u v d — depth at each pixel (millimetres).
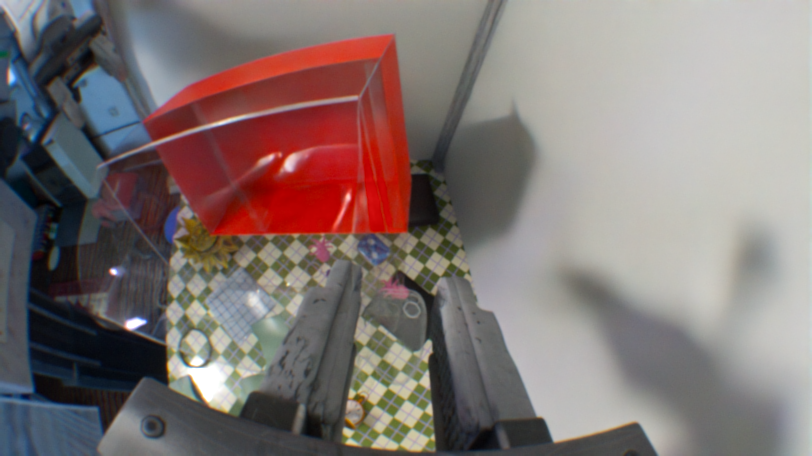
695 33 105
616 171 224
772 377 56
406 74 456
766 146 75
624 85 194
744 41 65
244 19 293
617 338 227
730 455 63
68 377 257
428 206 594
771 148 71
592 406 248
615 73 200
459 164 579
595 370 252
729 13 65
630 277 216
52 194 885
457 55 434
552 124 303
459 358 71
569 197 293
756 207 91
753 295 92
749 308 94
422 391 455
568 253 302
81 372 310
